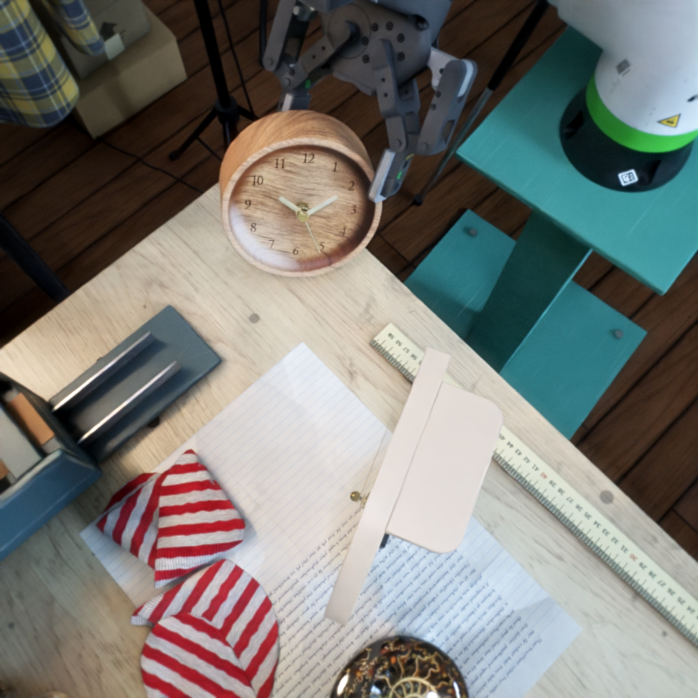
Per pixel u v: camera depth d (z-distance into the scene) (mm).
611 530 596
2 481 586
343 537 599
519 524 603
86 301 672
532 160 819
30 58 854
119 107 1725
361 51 431
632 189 798
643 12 623
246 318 666
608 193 804
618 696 559
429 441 378
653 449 1492
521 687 561
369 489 613
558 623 576
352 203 494
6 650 570
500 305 1267
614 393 1533
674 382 1540
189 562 578
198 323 665
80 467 561
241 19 1878
